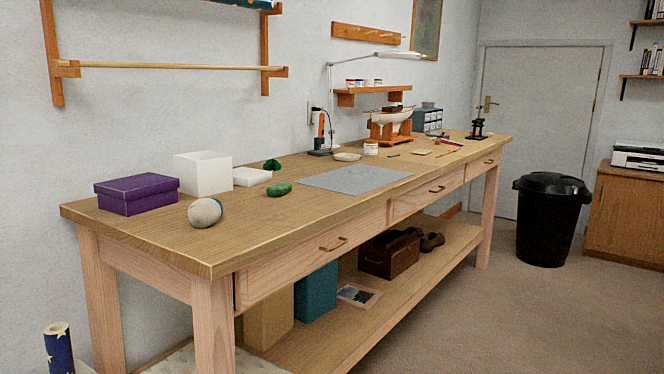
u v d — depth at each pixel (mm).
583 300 2580
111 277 1261
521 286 2728
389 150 2121
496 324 2308
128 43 1289
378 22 2418
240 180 1416
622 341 2192
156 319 1535
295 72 1920
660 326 2334
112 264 1183
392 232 2283
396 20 2579
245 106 1711
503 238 3511
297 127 1994
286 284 1106
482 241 2898
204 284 926
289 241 1042
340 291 1982
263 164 1650
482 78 3851
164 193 1188
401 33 2657
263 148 1834
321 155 1916
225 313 969
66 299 1266
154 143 1414
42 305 1214
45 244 1194
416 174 1647
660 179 2827
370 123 2127
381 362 1982
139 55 1323
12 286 1145
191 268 890
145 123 1376
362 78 2379
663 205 2856
